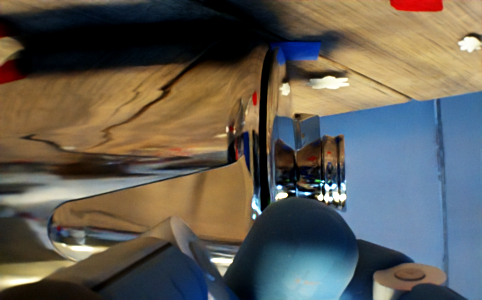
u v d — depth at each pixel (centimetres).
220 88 23.9
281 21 27.5
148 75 24.6
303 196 27.5
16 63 26.3
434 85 36.3
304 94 38.2
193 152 23.2
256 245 13.1
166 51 25.6
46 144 24.0
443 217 42.6
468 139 42.2
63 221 23.4
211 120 23.4
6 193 24.0
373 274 15.9
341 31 28.6
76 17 26.8
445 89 37.1
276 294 12.8
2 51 30.3
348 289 16.3
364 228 45.5
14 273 24.9
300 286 12.7
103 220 23.0
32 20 26.8
